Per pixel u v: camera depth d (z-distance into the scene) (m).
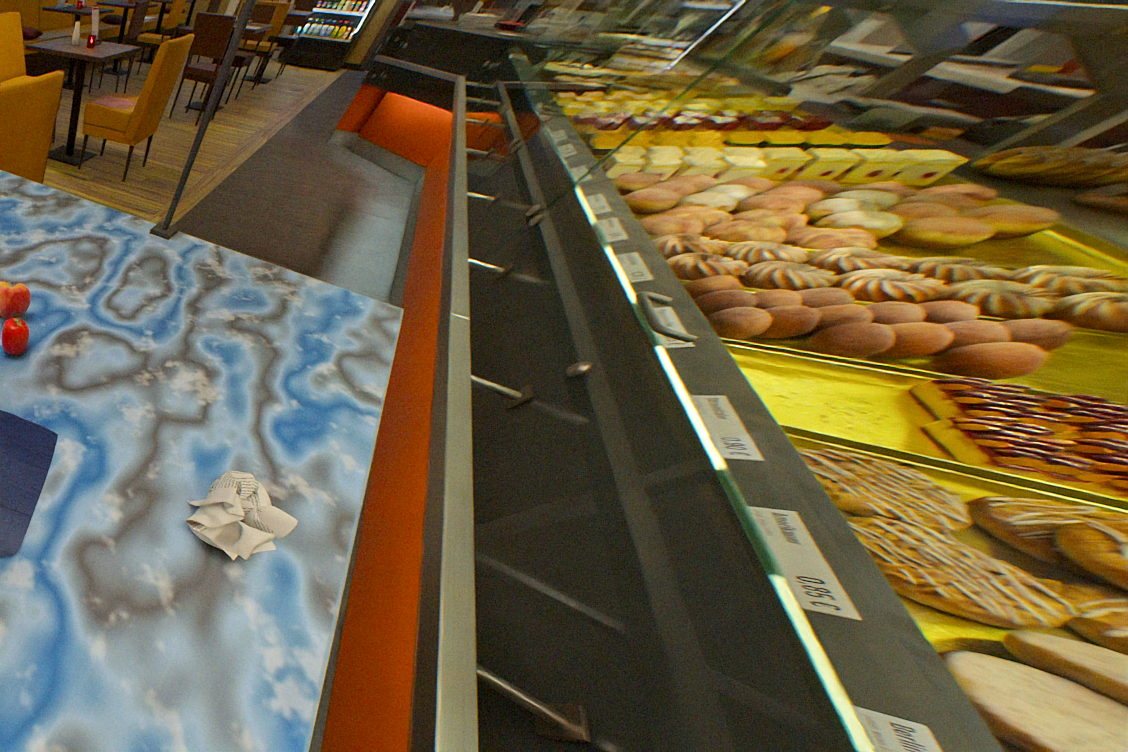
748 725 0.323
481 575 0.603
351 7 6.059
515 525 0.602
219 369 0.660
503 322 0.920
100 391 0.618
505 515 0.626
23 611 0.411
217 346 0.698
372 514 1.129
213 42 3.663
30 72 4.910
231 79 5.421
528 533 0.577
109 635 0.399
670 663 0.380
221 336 0.717
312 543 0.469
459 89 2.454
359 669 0.850
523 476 0.638
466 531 0.535
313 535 0.475
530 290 0.901
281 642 0.400
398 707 0.722
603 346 0.648
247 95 5.156
